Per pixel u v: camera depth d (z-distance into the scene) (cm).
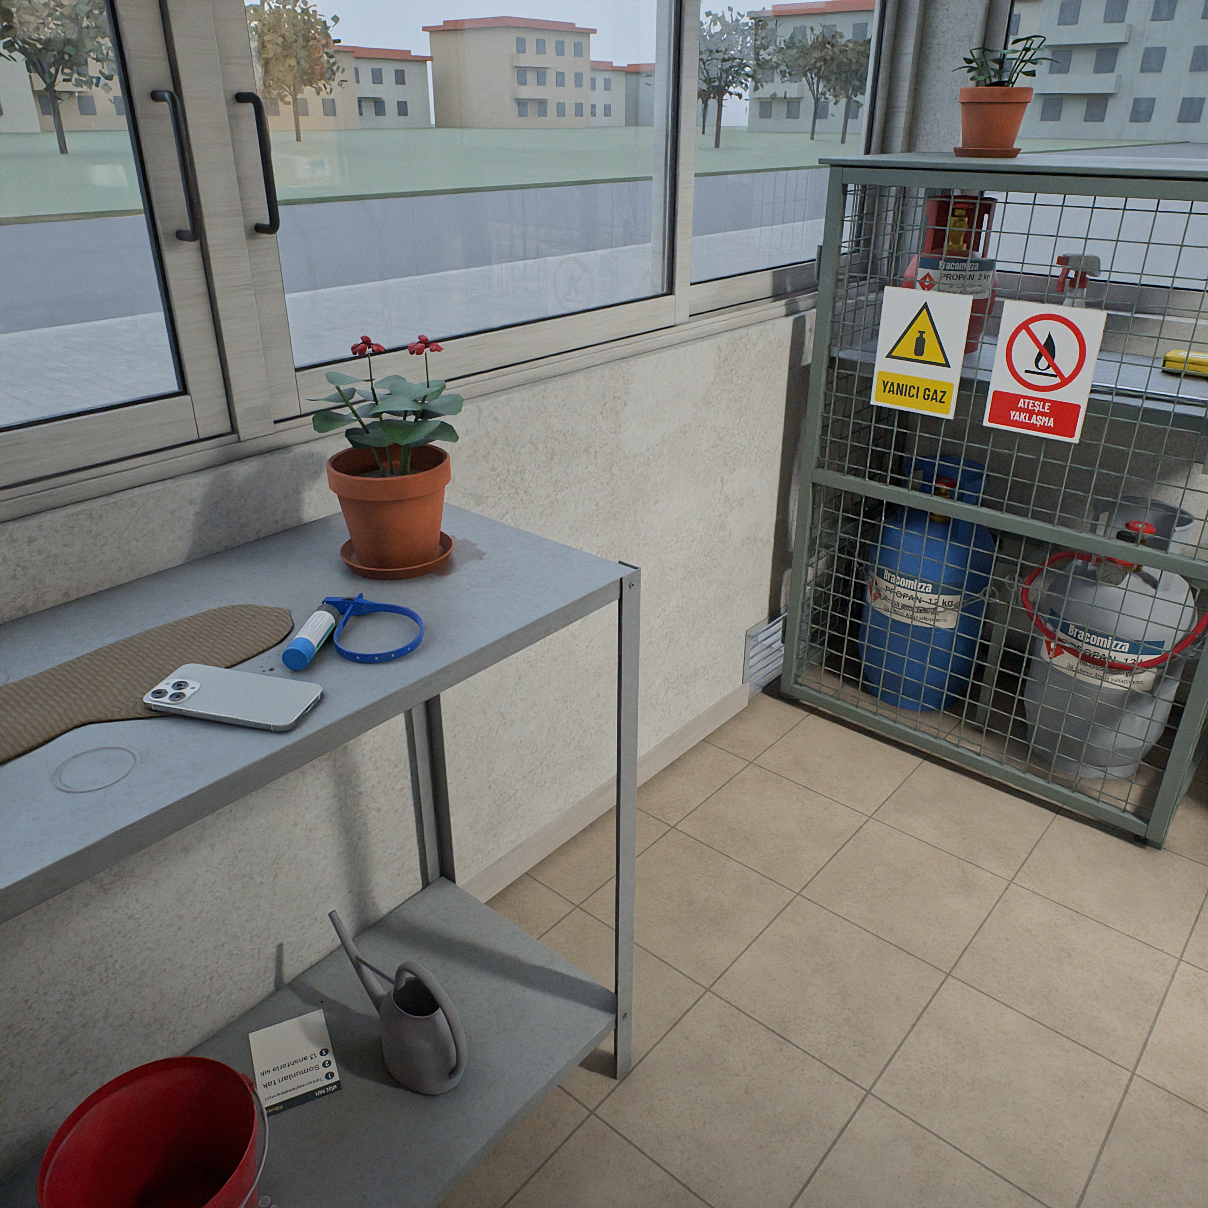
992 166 173.9
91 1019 127.3
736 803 212.0
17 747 82.0
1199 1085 150.7
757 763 225.1
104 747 82.6
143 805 75.8
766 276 212.0
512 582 112.3
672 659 214.3
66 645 98.5
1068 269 186.3
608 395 171.4
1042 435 184.4
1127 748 213.6
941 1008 163.5
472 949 156.4
